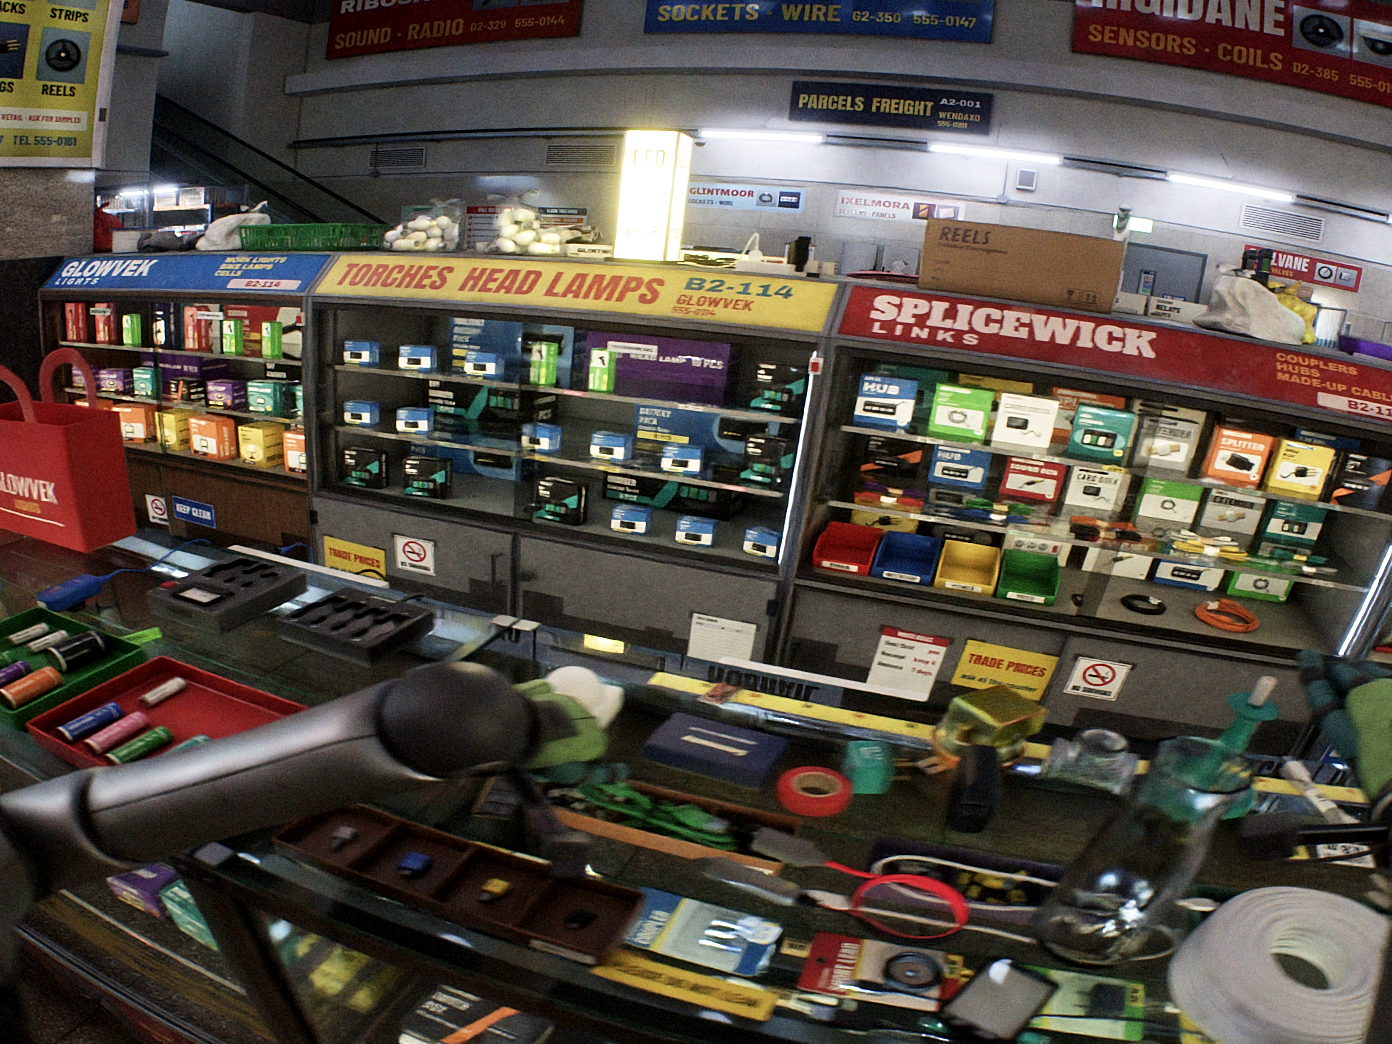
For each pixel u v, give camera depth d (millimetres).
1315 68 6175
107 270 2381
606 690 769
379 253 2095
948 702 1967
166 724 671
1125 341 1587
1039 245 1685
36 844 382
